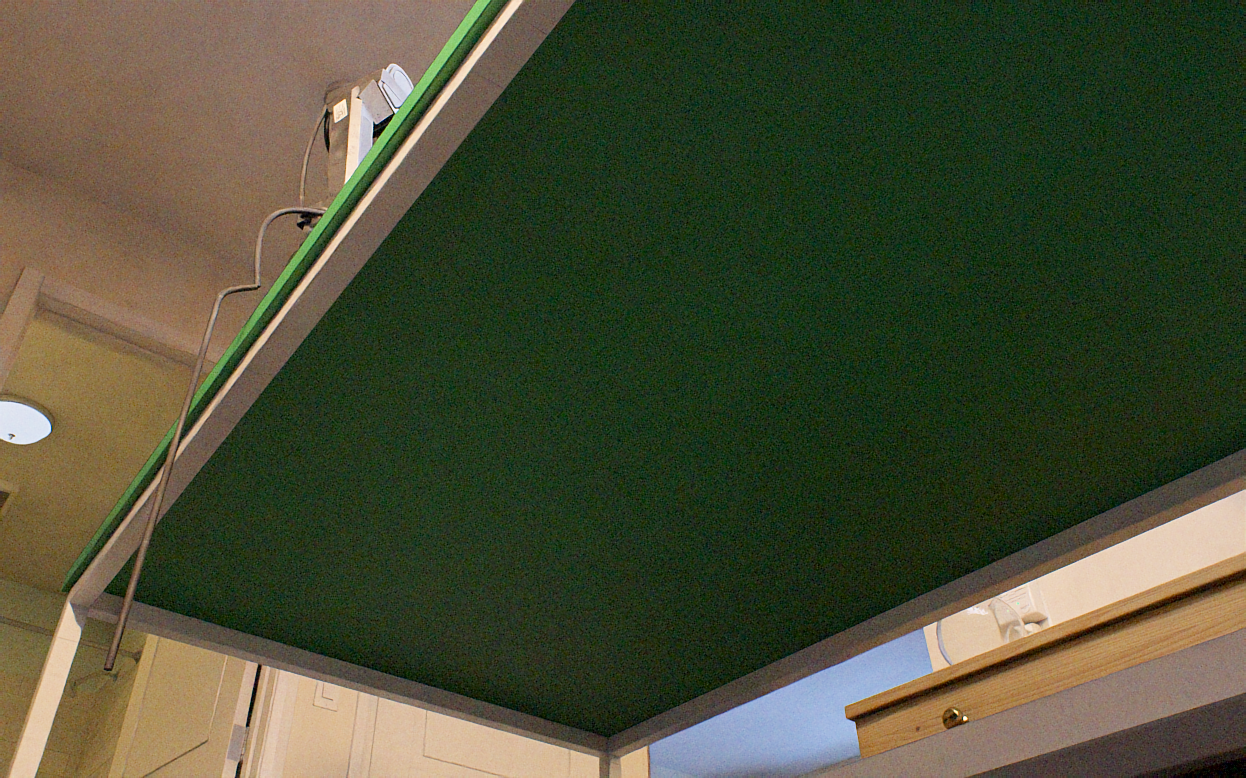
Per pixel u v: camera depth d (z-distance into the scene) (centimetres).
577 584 146.8
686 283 99.0
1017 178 88.0
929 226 92.5
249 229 316.7
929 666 547.7
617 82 81.7
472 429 118.5
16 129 289.6
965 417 114.0
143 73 274.0
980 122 83.7
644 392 112.3
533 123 85.0
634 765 318.7
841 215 91.8
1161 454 118.3
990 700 149.4
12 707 473.6
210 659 297.8
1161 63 79.0
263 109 281.9
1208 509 171.6
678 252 95.9
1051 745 67.3
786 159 87.1
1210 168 86.6
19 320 274.0
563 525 134.3
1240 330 101.9
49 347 363.5
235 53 268.4
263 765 251.2
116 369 372.0
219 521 136.1
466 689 177.4
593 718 186.0
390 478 126.9
